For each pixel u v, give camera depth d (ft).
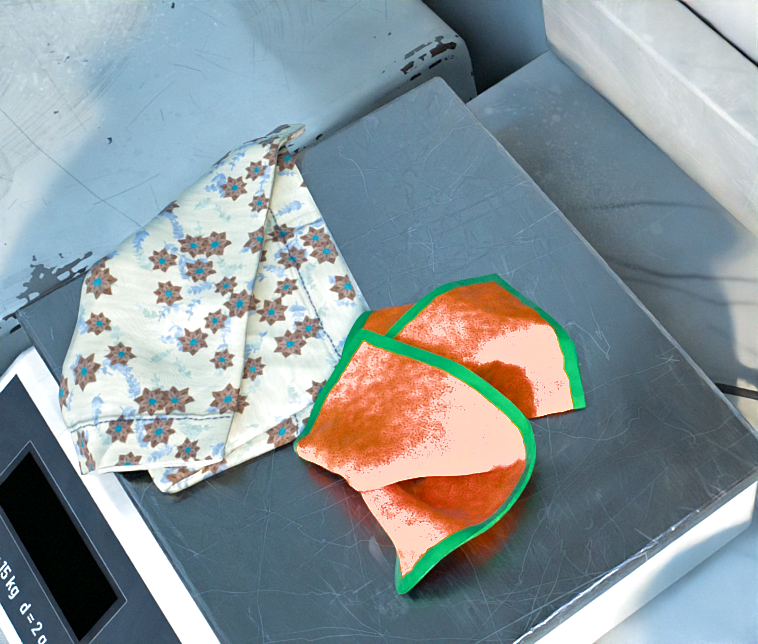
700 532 2.325
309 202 2.477
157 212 3.007
